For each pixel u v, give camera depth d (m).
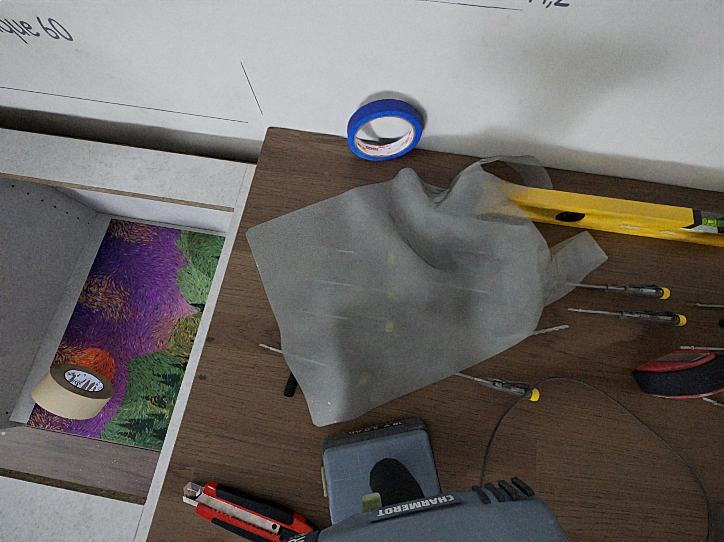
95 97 0.495
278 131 0.486
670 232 0.422
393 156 0.466
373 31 0.323
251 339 0.404
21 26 0.390
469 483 0.362
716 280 0.424
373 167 0.470
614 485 0.361
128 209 0.827
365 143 0.458
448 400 0.385
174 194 0.499
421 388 0.388
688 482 0.362
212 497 0.349
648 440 0.373
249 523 0.345
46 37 0.400
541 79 0.343
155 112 0.506
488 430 0.376
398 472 0.268
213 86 0.432
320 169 0.469
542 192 0.403
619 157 0.432
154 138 0.577
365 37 0.331
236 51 0.373
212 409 0.382
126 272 0.839
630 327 0.408
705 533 0.349
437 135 0.450
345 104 0.423
